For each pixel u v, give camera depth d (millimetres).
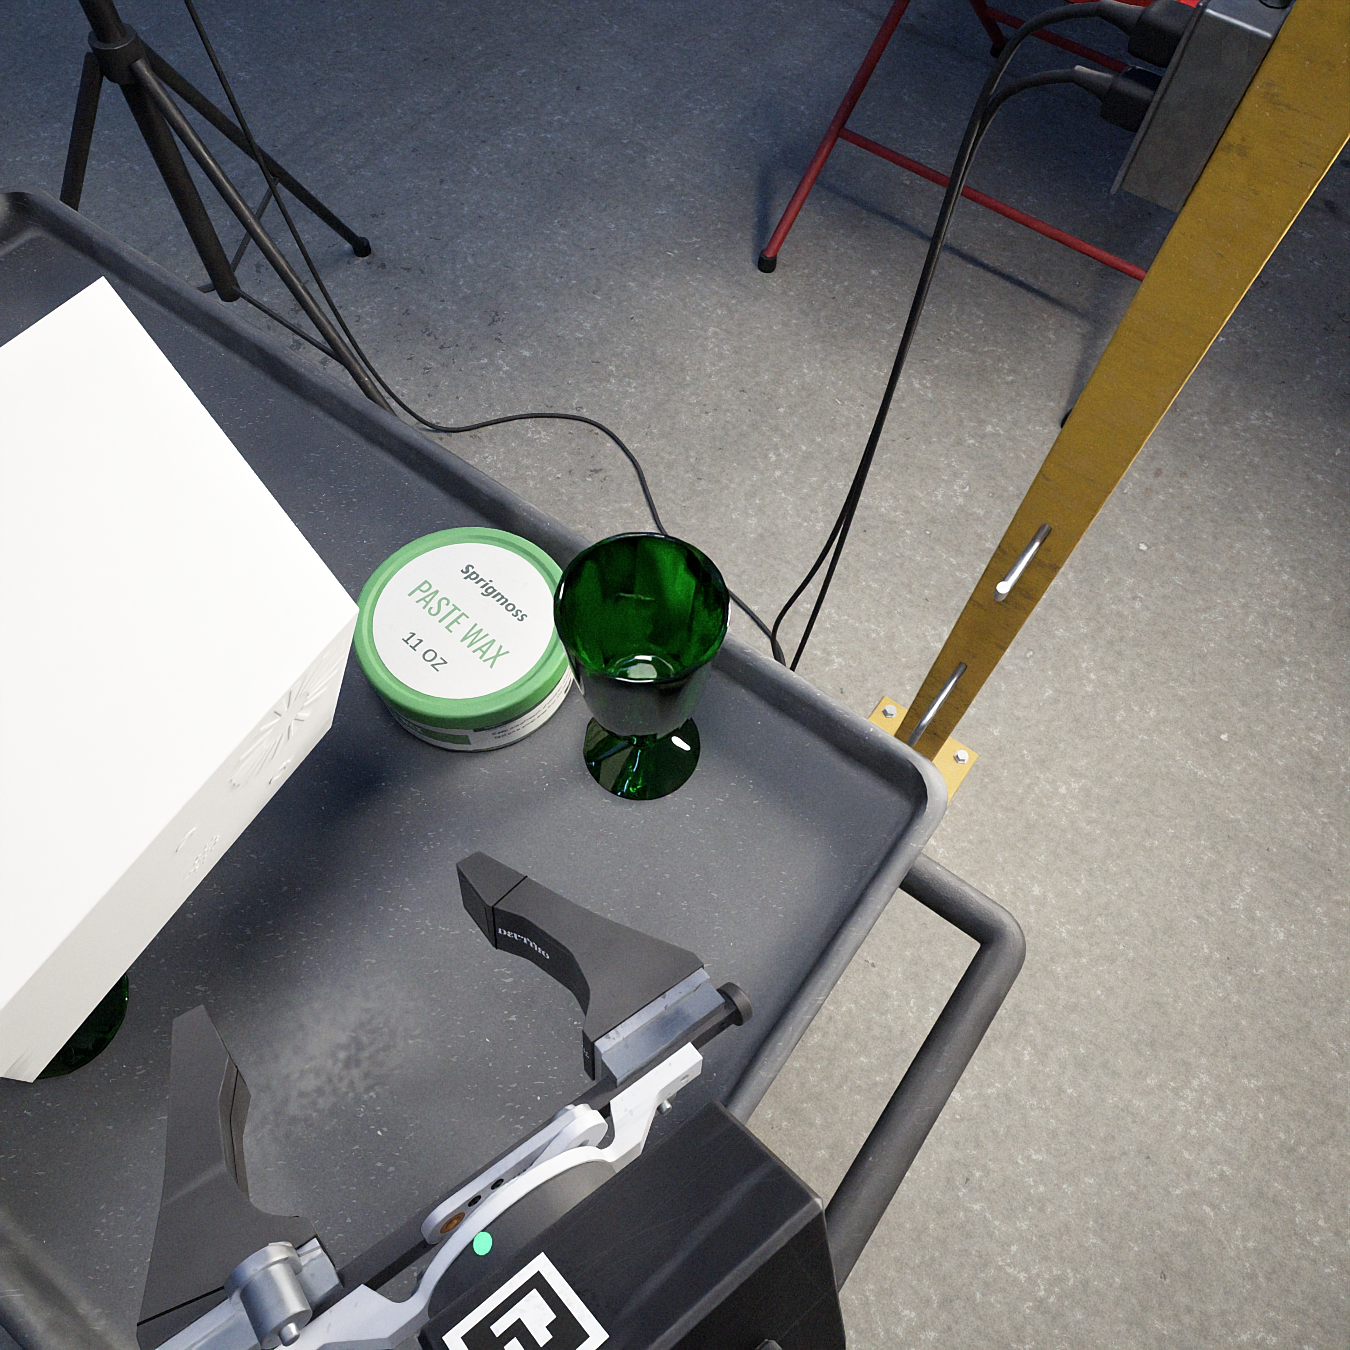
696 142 2073
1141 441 765
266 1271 234
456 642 525
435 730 528
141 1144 460
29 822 279
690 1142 190
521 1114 471
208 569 313
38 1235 443
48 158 1995
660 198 1993
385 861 523
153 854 320
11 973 279
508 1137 466
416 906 513
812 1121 1238
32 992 296
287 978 495
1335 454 1744
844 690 1509
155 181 1974
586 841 531
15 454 266
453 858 525
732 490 1672
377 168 2009
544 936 316
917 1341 1137
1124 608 1589
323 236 1917
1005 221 1991
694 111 2119
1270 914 1372
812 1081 1259
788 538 1631
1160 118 591
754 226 1964
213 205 1947
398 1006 491
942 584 1599
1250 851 1412
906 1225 1189
